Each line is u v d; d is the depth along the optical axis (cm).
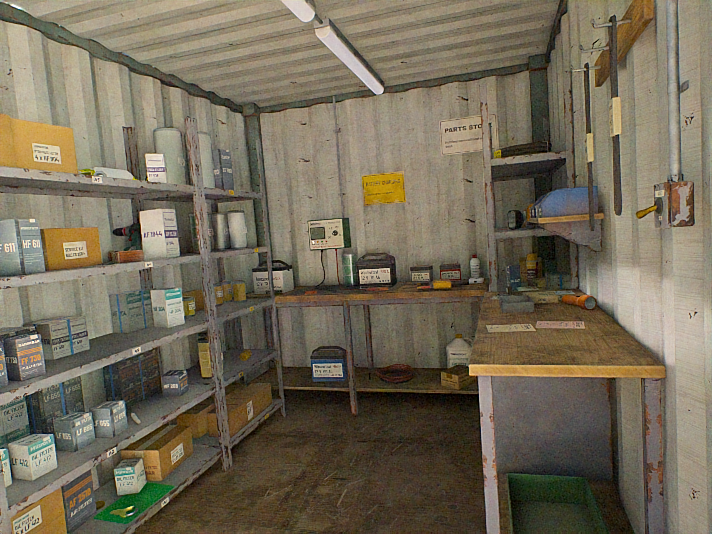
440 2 237.7
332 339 402.1
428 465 261.0
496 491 127.4
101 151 253.1
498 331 157.1
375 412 341.8
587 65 153.1
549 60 319.1
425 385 337.0
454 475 248.7
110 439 204.3
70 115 238.4
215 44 263.1
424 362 383.7
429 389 328.3
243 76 324.0
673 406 109.1
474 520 210.1
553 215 176.7
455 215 362.0
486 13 254.5
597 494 169.7
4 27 208.6
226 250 306.6
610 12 149.1
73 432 193.8
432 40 286.3
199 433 289.3
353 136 377.8
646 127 123.9
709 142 83.5
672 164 93.9
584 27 197.3
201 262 264.1
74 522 203.3
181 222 317.4
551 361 121.1
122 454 243.5
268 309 407.1
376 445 289.8
